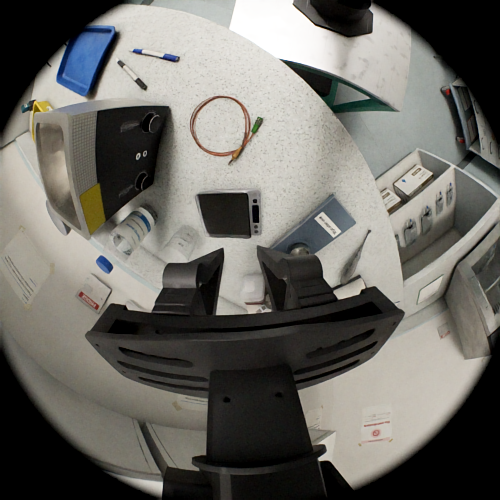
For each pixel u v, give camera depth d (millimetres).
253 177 271
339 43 121
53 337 136
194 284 74
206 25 81
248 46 114
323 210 277
